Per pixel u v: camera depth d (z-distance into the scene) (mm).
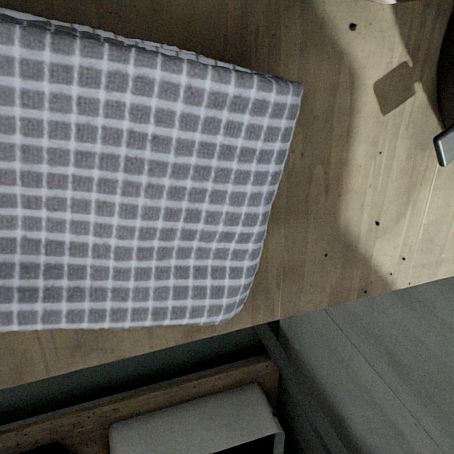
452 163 334
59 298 198
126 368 1554
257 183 207
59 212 189
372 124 293
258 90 182
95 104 170
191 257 219
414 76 285
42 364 304
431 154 323
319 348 1235
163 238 206
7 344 286
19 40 153
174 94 173
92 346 310
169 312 220
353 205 323
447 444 779
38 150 173
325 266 346
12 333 283
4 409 1466
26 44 154
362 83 275
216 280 227
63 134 172
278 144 203
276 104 189
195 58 209
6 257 189
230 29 233
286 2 235
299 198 304
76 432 1291
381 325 915
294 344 1417
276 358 1354
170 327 325
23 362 297
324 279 353
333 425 1233
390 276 378
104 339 310
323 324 1183
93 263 201
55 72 161
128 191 188
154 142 180
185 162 188
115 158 180
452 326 717
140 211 194
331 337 1150
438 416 789
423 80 288
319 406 1307
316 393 1312
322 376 1248
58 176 179
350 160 302
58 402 1529
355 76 271
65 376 1481
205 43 232
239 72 177
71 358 309
